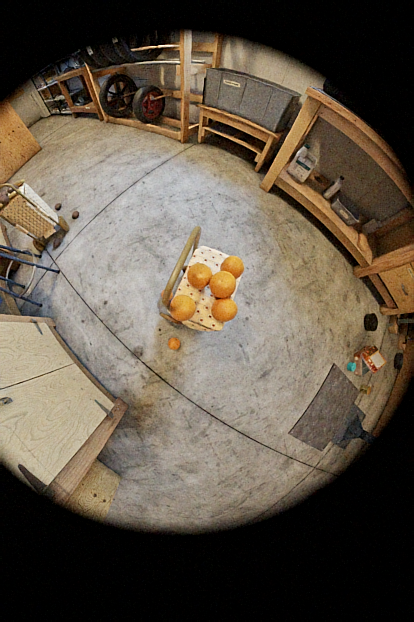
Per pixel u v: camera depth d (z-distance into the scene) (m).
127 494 0.559
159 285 0.954
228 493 0.557
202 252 0.470
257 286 0.944
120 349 0.865
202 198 1.110
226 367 0.833
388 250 0.653
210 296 0.436
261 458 0.642
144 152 1.282
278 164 0.852
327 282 0.941
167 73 0.902
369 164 0.547
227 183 1.154
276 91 0.501
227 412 0.760
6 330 0.469
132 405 0.779
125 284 0.959
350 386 0.716
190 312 0.369
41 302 0.935
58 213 1.123
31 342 0.567
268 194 1.132
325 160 0.847
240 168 1.210
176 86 1.033
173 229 1.045
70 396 0.511
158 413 0.767
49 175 1.288
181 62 0.521
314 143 0.804
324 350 0.821
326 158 0.826
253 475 0.599
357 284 0.930
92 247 1.026
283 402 0.753
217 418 0.762
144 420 0.754
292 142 0.645
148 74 0.974
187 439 0.717
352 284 0.932
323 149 0.784
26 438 0.216
